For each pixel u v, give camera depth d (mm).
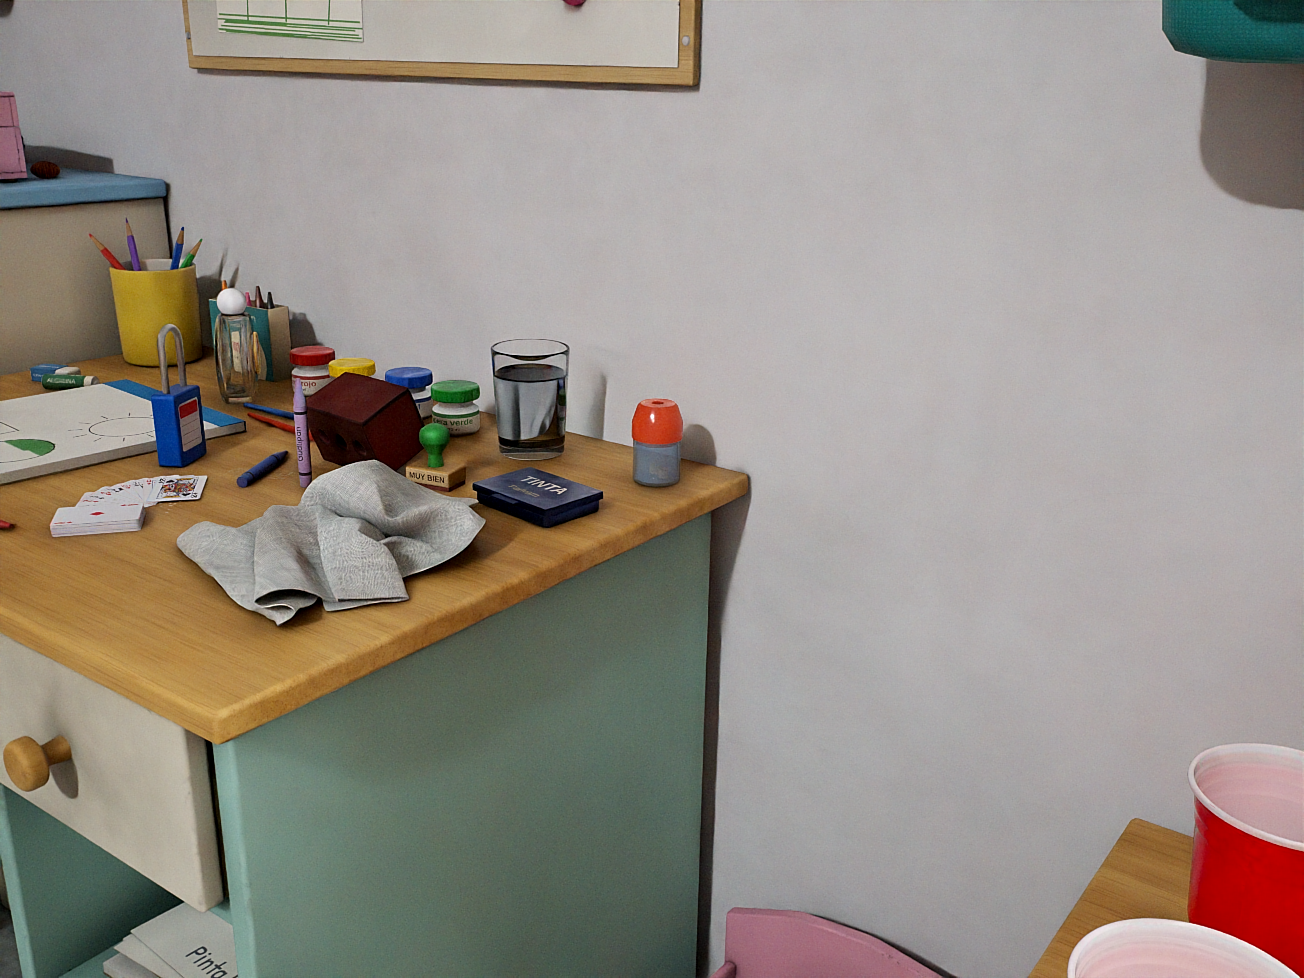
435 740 750
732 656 1016
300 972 699
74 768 705
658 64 896
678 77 890
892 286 847
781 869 1045
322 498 783
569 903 909
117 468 933
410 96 1068
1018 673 866
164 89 1269
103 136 1354
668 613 935
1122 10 717
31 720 723
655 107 923
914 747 933
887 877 980
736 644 1010
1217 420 744
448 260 1092
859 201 845
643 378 996
